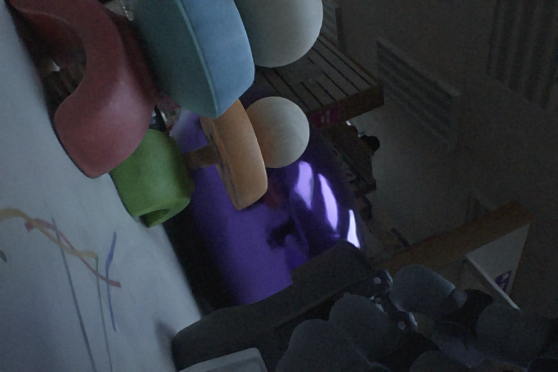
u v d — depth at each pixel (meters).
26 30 0.201
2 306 0.081
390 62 4.690
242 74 0.201
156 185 0.273
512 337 0.114
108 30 0.185
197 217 0.466
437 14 3.832
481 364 2.912
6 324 0.080
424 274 0.132
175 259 0.441
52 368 0.090
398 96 4.809
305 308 0.213
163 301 0.262
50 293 0.105
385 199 6.430
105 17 0.186
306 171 0.448
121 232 0.223
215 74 0.190
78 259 0.137
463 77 3.838
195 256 0.493
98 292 0.142
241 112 0.285
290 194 0.435
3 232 0.094
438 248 2.598
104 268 0.163
